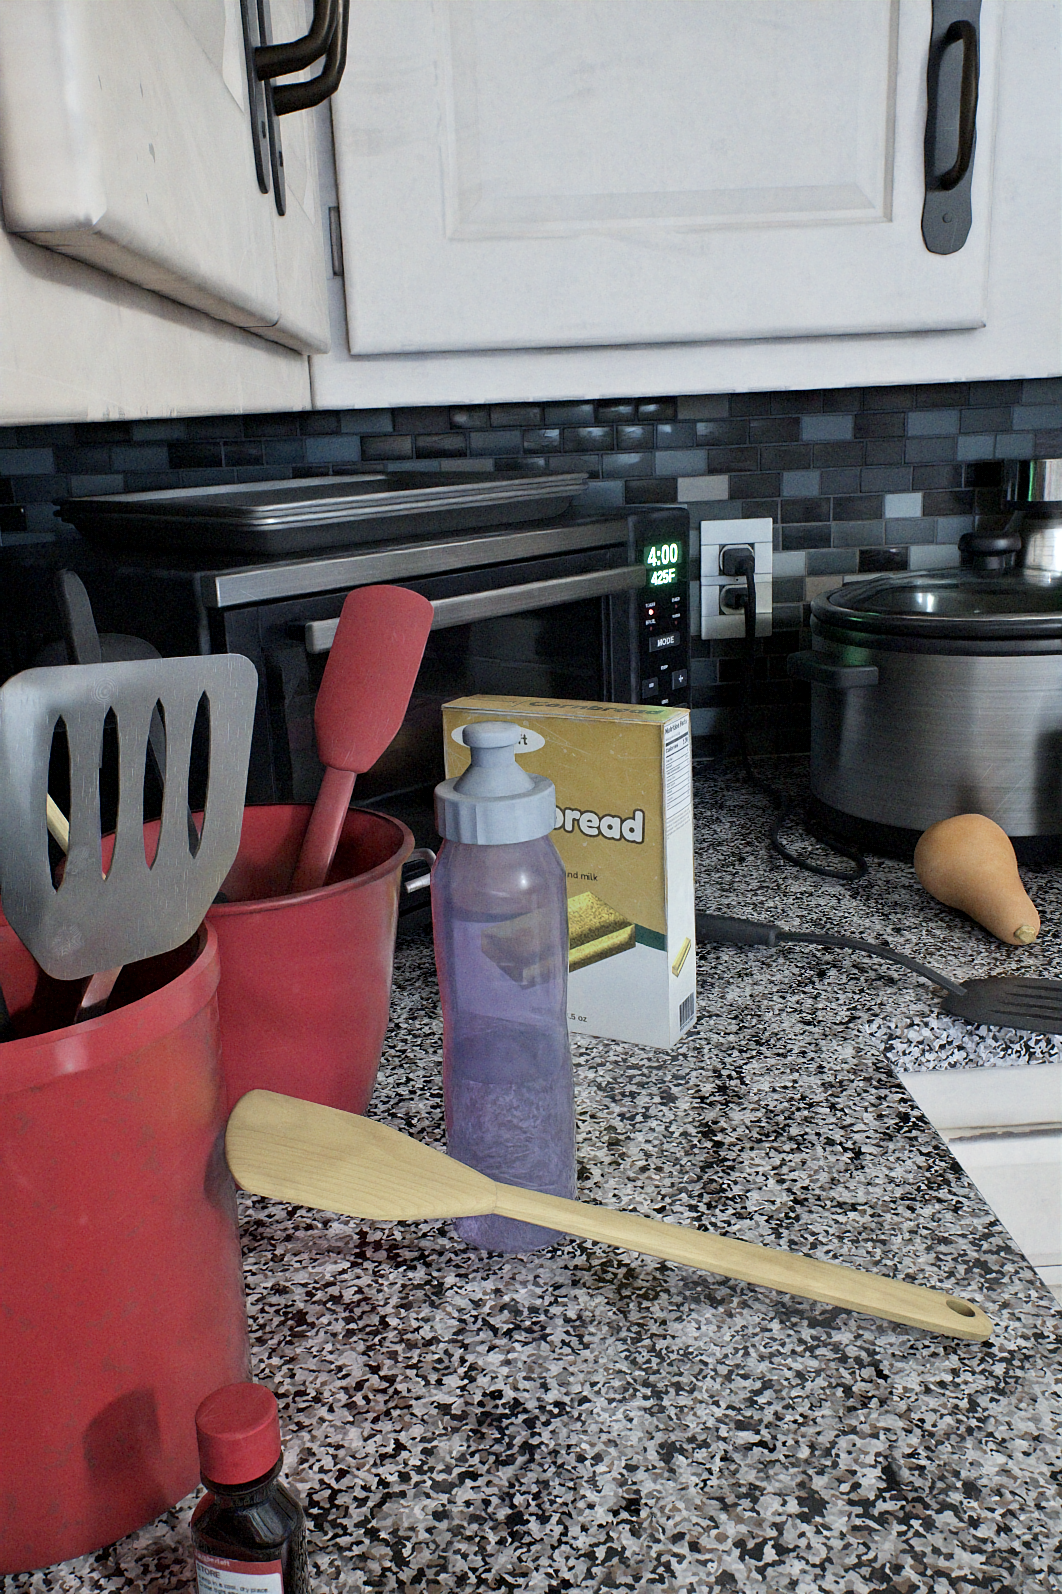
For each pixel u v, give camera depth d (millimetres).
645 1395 529
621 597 1079
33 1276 436
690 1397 527
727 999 867
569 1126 617
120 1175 445
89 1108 433
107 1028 430
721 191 992
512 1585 448
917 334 1044
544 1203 513
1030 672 1019
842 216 1006
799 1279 530
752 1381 534
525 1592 445
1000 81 1004
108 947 401
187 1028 464
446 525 994
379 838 728
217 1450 411
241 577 812
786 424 1359
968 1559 452
